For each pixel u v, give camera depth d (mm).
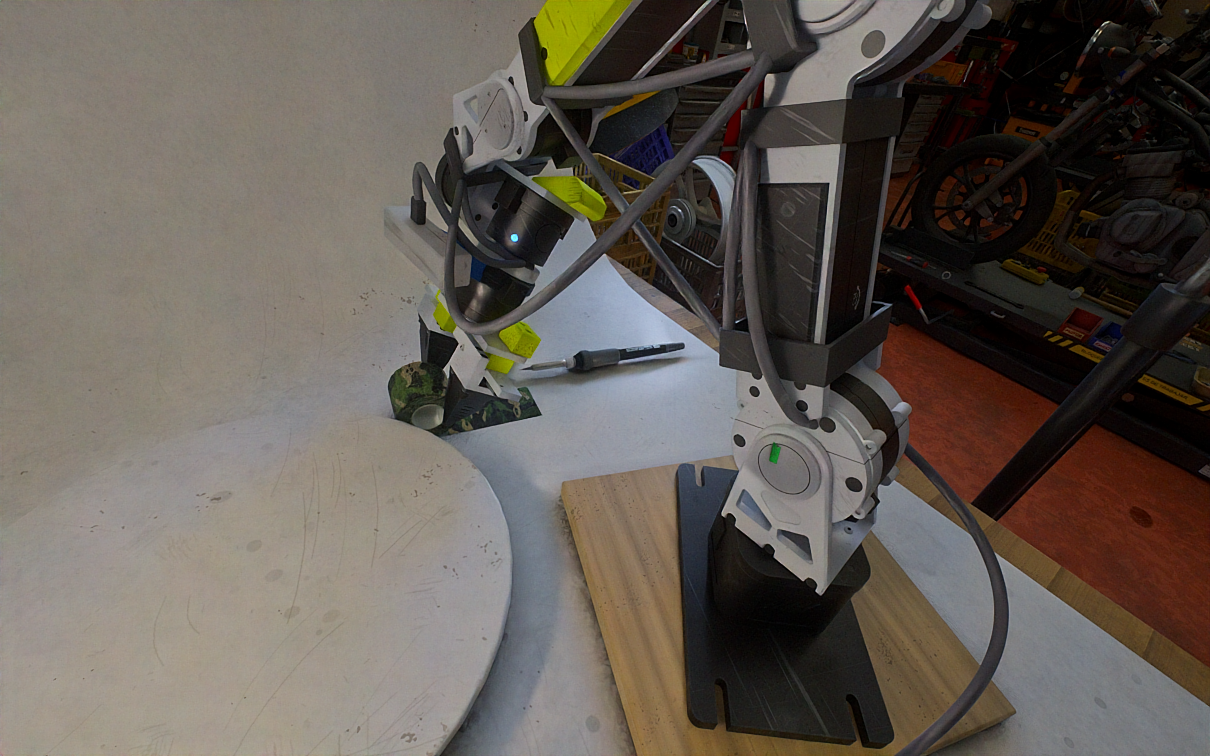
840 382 283
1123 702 374
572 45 286
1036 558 476
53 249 471
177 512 339
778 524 304
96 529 322
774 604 333
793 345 248
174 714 254
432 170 670
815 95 211
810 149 220
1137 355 475
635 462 494
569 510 422
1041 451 559
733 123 4243
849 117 207
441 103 657
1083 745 346
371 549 338
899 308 2615
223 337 518
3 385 431
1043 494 1742
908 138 4889
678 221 2006
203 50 501
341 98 588
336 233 605
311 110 575
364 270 613
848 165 223
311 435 407
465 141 399
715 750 298
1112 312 2382
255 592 306
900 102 240
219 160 539
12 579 293
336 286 591
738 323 284
